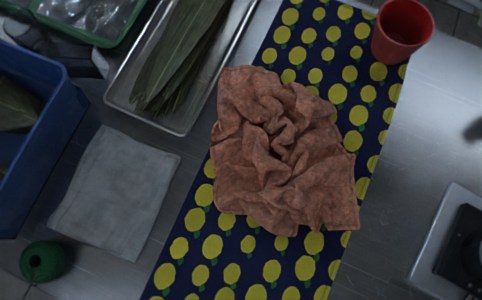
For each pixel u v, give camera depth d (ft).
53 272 2.131
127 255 2.261
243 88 2.538
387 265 2.268
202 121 2.536
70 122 2.412
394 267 2.264
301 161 2.302
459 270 2.160
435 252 2.238
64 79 2.138
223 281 2.246
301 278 2.247
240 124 2.505
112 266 2.277
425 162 2.445
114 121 2.539
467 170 2.427
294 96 2.421
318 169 2.281
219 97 2.407
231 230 2.328
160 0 2.805
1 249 2.307
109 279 2.257
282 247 2.298
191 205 2.373
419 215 2.350
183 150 2.479
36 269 2.098
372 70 2.630
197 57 2.590
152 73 2.476
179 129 2.518
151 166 2.433
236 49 2.688
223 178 2.336
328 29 2.724
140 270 2.270
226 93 2.391
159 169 2.413
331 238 2.311
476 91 2.583
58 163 2.460
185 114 2.548
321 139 2.388
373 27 2.726
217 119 2.539
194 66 2.569
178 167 2.446
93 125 2.532
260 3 2.793
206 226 2.336
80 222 2.331
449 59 2.653
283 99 2.440
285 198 2.169
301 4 2.785
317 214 2.293
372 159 2.450
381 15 2.466
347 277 2.250
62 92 2.191
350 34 2.711
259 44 2.698
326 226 2.237
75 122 2.472
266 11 2.774
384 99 2.568
